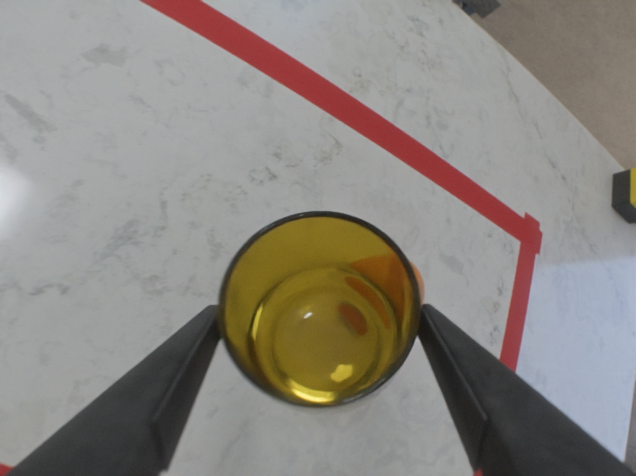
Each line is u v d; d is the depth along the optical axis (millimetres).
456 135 460
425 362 394
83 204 274
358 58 408
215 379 300
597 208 596
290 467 317
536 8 1115
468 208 452
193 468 283
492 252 461
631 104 1275
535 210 513
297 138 361
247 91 345
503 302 459
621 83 1220
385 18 436
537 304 489
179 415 108
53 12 277
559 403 488
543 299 496
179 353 121
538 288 494
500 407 94
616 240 614
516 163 508
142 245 289
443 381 124
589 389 525
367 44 417
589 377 528
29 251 254
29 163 260
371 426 356
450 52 479
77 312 263
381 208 394
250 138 340
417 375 387
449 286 422
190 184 312
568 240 542
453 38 487
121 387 103
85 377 260
